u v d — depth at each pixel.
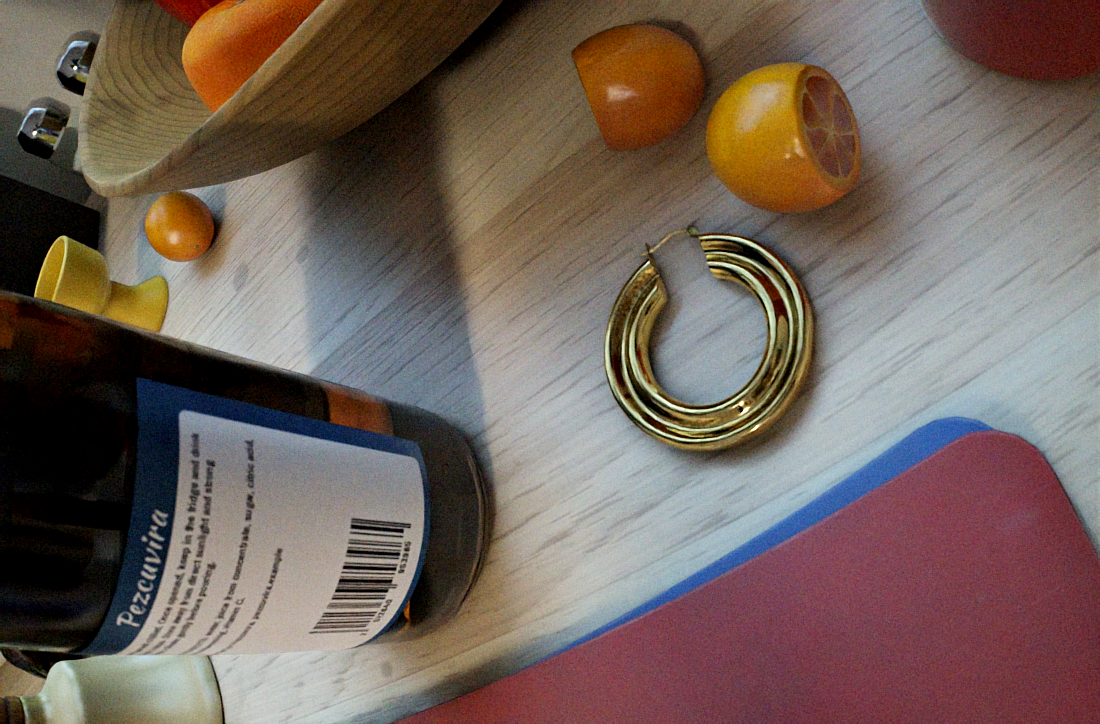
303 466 0.135
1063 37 0.105
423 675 0.186
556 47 0.210
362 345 0.229
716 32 0.177
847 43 0.154
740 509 0.148
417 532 0.157
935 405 0.128
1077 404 0.111
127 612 0.106
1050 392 0.115
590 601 0.163
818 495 0.139
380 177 0.244
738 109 0.133
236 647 0.133
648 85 0.154
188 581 0.113
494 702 0.162
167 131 0.258
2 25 0.341
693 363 0.162
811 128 0.129
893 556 0.120
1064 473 0.110
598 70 0.155
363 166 0.252
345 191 0.255
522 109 0.211
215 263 0.304
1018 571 0.106
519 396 0.188
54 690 0.209
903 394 0.133
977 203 0.130
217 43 0.217
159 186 0.184
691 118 0.168
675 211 0.173
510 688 0.160
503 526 0.182
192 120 0.266
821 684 0.121
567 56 0.206
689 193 0.172
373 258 0.236
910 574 0.117
